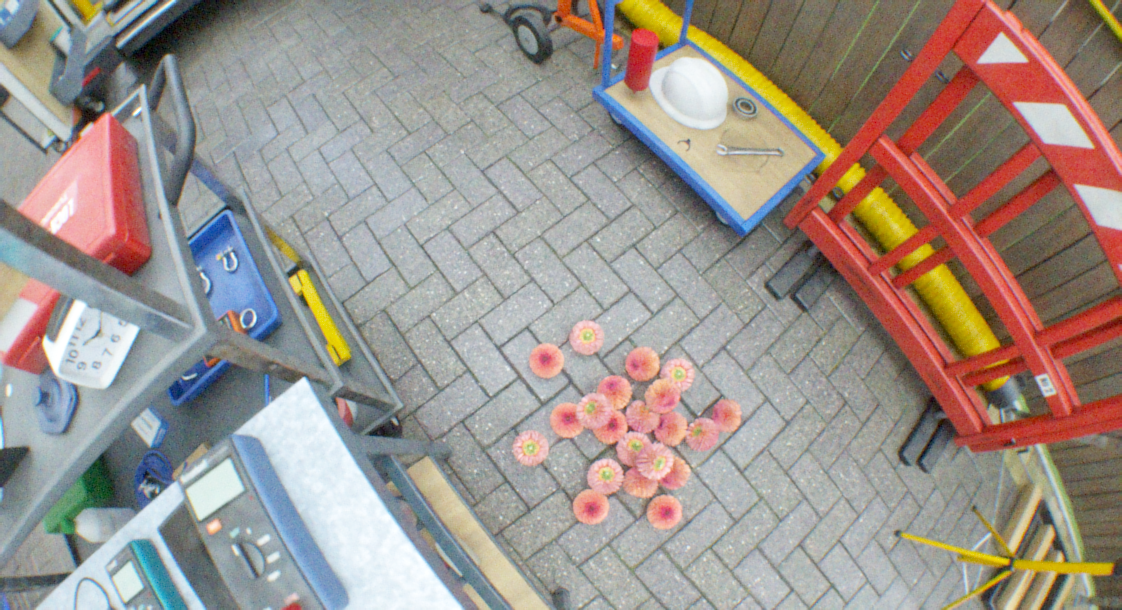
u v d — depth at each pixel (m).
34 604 0.862
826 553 1.036
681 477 1.064
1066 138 0.407
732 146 1.295
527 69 1.623
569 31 1.693
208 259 0.818
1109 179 0.344
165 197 0.439
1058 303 0.816
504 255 1.364
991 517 0.987
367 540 0.392
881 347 1.231
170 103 1.700
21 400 0.372
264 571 0.328
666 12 1.516
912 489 1.068
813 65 1.278
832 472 1.114
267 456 0.411
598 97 1.377
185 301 0.392
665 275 1.330
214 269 0.810
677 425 1.109
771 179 1.254
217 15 1.932
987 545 0.953
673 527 1.093
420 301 1.321
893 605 0.940
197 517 0.342
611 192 1.428
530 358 1.216
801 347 1.245
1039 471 1.009
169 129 0.592
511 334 1.283
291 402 0.439
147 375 0.363
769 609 0.990
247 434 0.427
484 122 1.535
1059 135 0.419
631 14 1.559
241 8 1.927
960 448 1.093
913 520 1.034
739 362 1.238
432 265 1.360
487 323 1.296
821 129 1.426
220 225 0.818
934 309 1.213
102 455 0.674
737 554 1.055
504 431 1.194
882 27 0.960
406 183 1.459
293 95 1.635
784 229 1.376
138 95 0.519
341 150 1.520
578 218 1.398
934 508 1.035
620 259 1.350
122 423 0.364
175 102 0.430
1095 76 0.425
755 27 1.374
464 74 1.621
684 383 1.167
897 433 1.134
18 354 0.333
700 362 1.243
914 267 0.985
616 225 1.388
